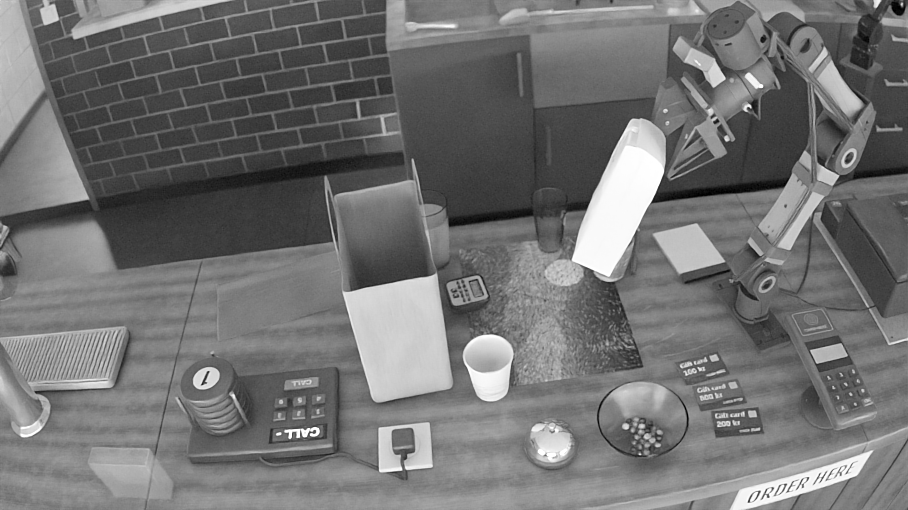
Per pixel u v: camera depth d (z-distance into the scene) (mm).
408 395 1175
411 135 2617
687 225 1447
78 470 1092
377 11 2883
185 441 1138
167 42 2864
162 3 2565
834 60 2500
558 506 994
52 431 1162
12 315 1428
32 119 4461
